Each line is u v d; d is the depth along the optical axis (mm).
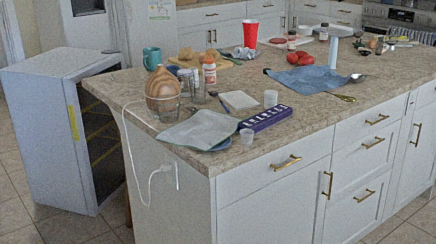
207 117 1372
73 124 2057
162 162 1387
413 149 2032
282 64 1926
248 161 1189
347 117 1456
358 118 1566
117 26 2923
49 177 2286
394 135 1819
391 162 1896
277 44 2229
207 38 3741
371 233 2175
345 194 1711
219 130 1286
